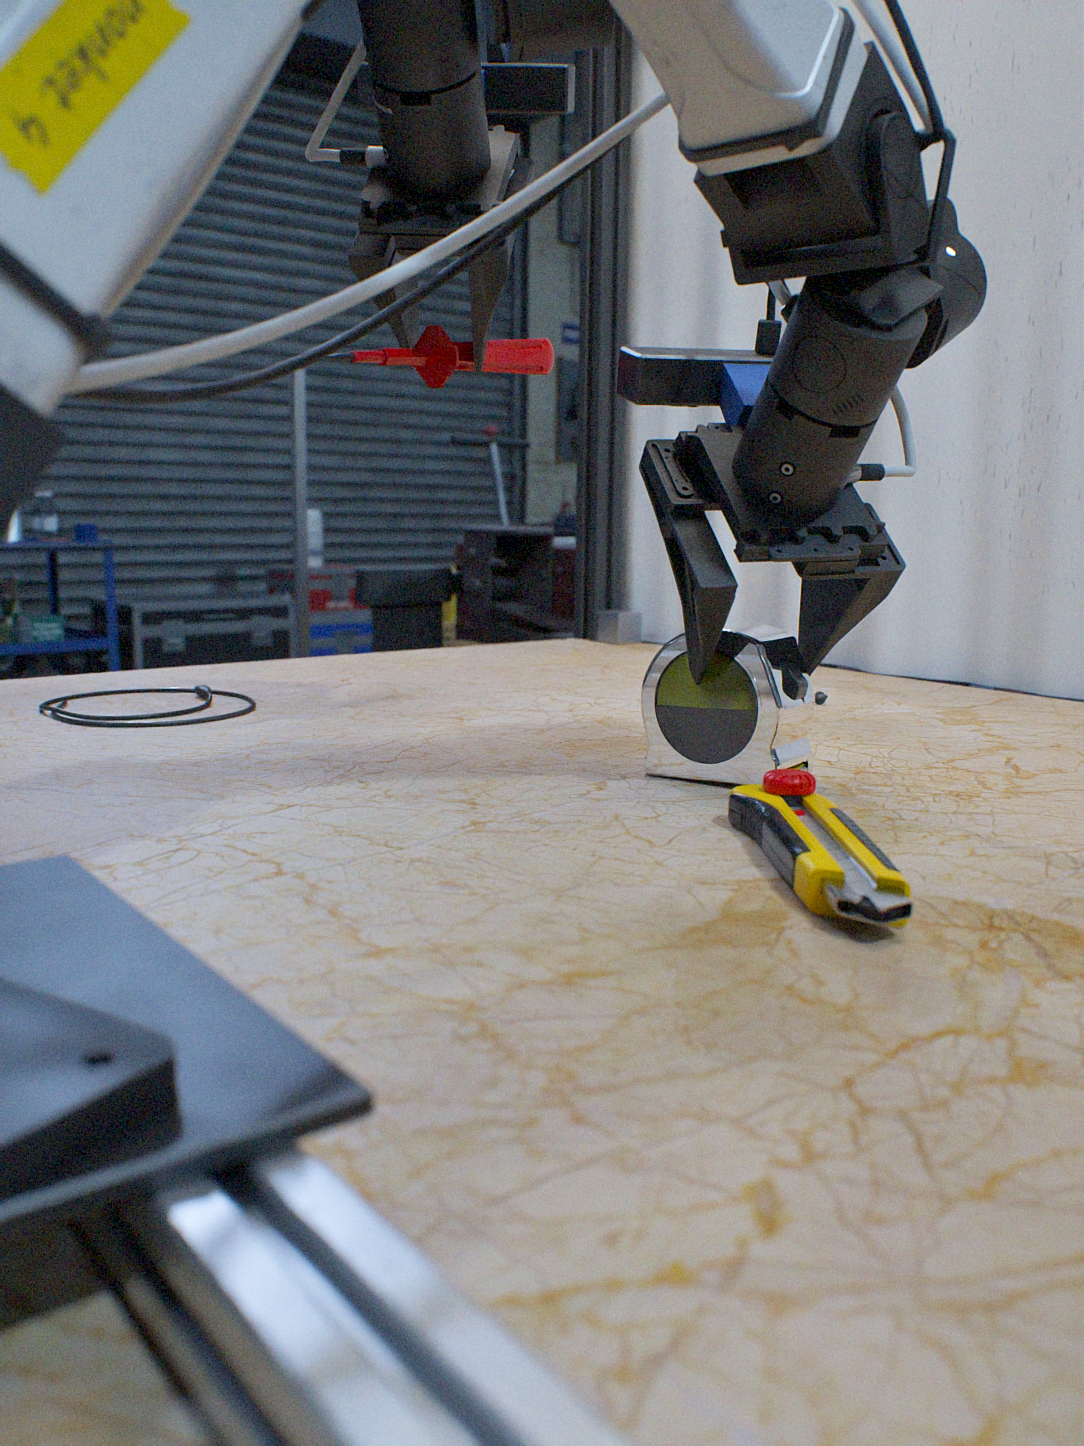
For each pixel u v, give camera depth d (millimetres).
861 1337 207
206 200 5375
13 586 4553
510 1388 154
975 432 1037
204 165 312
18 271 229
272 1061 234
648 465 609
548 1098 294
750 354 629
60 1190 187
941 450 1057
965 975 377
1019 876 483
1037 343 979
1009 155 980
